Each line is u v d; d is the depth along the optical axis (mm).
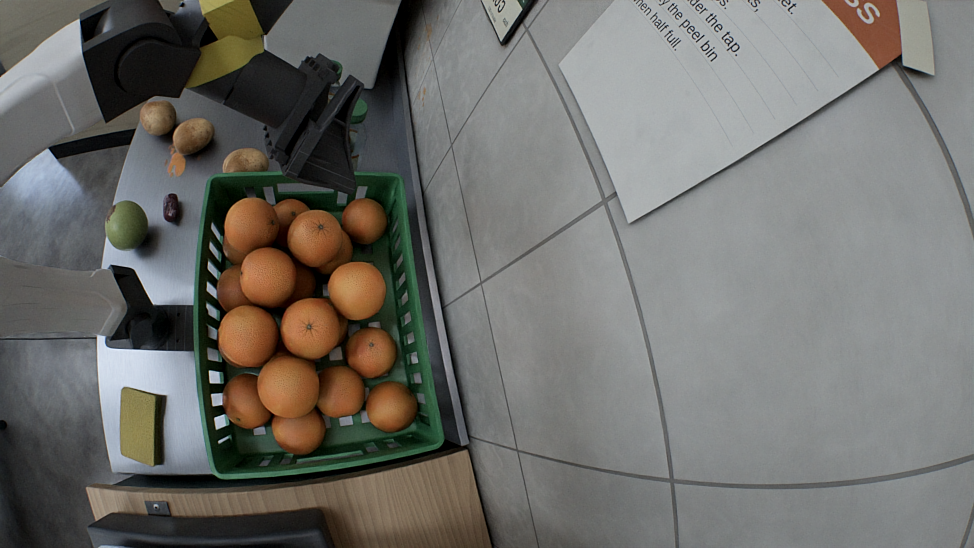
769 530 98
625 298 207
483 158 362
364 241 498
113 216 281
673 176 164
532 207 291
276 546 228
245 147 491
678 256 170
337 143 266
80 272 170
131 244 315
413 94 587
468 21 371
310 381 324
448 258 468
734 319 139
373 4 448
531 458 311
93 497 157
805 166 98
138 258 348
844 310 86
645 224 189
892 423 54
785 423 107
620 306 211
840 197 85
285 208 425
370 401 413
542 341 290
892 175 59
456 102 416
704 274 155
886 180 62
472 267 403
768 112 107
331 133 255
